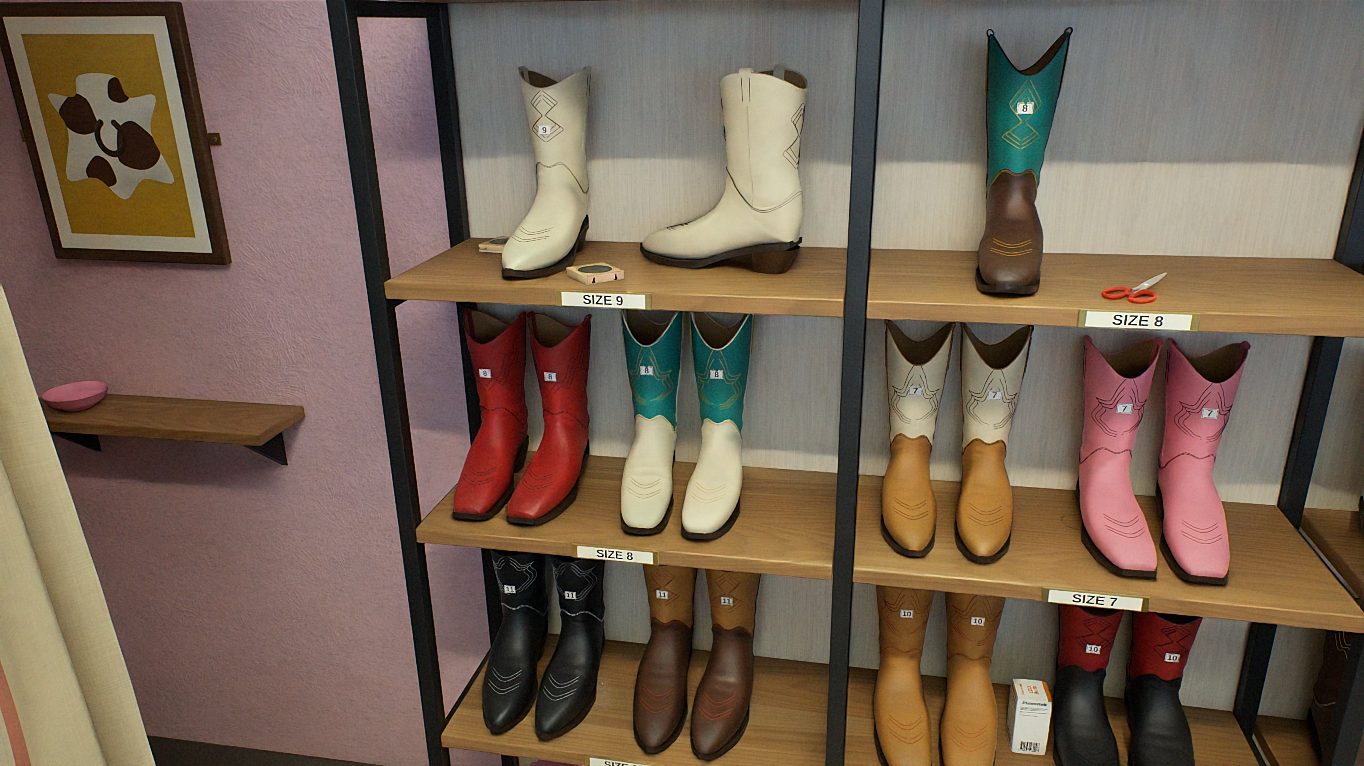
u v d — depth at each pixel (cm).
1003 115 142.7
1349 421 162.6
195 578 226.8
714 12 159.9
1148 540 149.5
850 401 142.3
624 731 181.3
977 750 167.6
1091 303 133.1
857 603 193.3
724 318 178.0
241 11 176.9
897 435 163.9
